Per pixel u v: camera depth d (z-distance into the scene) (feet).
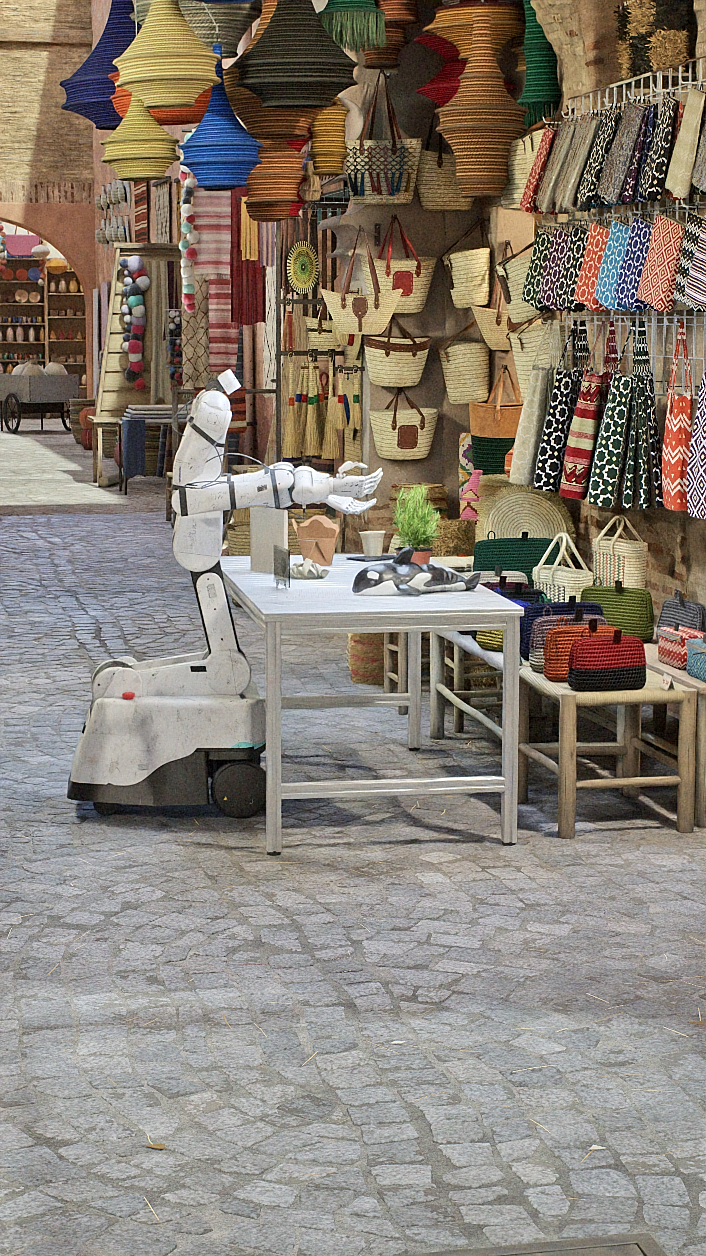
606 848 21.494
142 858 21.051
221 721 22.464
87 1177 13.285
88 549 48.718
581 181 27.593
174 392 52.859
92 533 52.173
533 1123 14.197
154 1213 12.724
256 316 52.807
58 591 41.257
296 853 21.269
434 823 22.525
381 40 33.126
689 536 27.124
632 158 26.069
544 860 21.016
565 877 20.406
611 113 26.968
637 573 26.291
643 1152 13.690
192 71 31.484
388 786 21.295
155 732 22.478
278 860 21.011
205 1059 15.381
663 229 25.157
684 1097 14.652
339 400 38.301
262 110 33.846
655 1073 15.111
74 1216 12.694
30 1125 14.114
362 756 25.954
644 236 25.838
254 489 22.143
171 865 20.782
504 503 30.775
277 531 23.997
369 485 22.393
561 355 29.281
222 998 16.773
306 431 39.999
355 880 20.247
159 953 17.937
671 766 22.440
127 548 48.851
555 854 21.268
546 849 21.453
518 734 23.357
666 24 26.614
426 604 21.493
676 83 27.622
